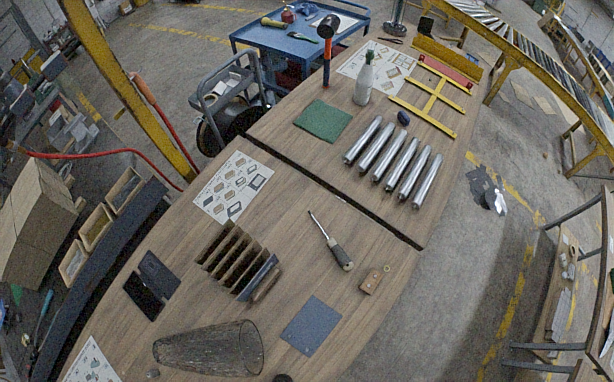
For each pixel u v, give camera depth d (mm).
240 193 791
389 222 760
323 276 687
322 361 596
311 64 1567
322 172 833
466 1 1755
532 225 1580
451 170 827
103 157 892
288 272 695
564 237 1292
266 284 643
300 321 639
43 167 668
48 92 1296
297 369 589
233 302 665
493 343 1262
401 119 890
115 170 858
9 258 450
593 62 1799
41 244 598
